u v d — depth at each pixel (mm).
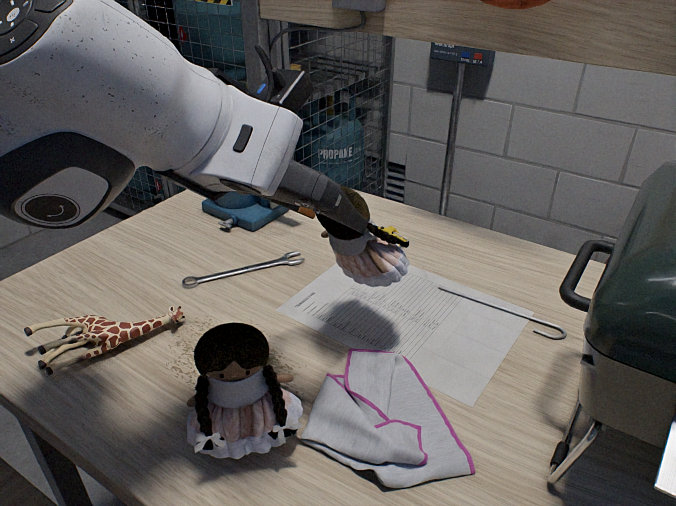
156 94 354
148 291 791
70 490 952
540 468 548
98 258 863
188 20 1924
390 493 524
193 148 393
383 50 2285
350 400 590
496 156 2265
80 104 334
